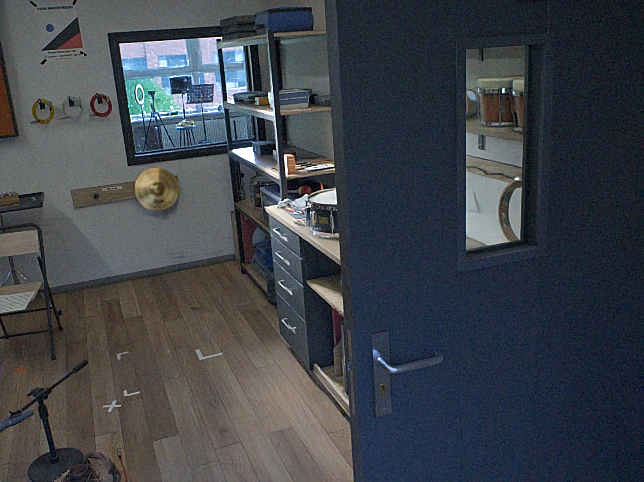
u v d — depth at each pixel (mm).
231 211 5287
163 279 5110
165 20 4749
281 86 4819
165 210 5121
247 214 4580
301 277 3164
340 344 3185
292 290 3357
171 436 2977
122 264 5098
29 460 2858
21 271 4811
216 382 3444
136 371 3626
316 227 2953
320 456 2757
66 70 4575
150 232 5120
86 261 4982
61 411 3254
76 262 4954
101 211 4928
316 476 2628
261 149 4443
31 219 4744
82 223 4896
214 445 2886
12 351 3988
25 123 4560
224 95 4670
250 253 5017
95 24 4571
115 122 4800
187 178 5124
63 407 3291
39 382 3571
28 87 4507
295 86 4558
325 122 4132
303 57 4305
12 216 4687
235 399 3261
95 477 2130
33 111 4507
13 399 3402
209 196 5233
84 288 5023
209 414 3140
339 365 3216
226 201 5300
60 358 3849
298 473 2655
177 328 4167
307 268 3150
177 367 3641
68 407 3288
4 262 4747
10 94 4435
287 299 3481
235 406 3196
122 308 4568
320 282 3124
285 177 3652
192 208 5204
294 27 3603
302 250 3116
